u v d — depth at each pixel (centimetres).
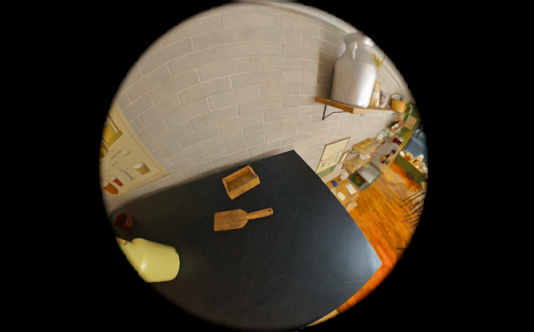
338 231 24.9
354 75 25.2
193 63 22.0
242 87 35.5
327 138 78.2
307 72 37.1
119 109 15.0
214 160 55.6
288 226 29.7
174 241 25.8
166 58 15.9
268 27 19.5
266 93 40.5
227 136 49.0
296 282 16.9
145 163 36.1
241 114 43.9
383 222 134.7
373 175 151.8
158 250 16.0
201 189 44.6
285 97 44.4
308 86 42.8
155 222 30.6
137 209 34.9
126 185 35.2
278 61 31.1
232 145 53.6
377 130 116.1
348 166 126.7
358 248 18.9
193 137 42.0
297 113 53.0
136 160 32.1
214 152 52.2
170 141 37.7
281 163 51.8
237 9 11.7
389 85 52.0
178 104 29.7
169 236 26.9
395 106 61.7
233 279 18.7
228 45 21.8
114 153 21.9
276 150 67.7
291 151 58.2
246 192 41.4
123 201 39.9
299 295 14.0
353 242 20.8
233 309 11.8
